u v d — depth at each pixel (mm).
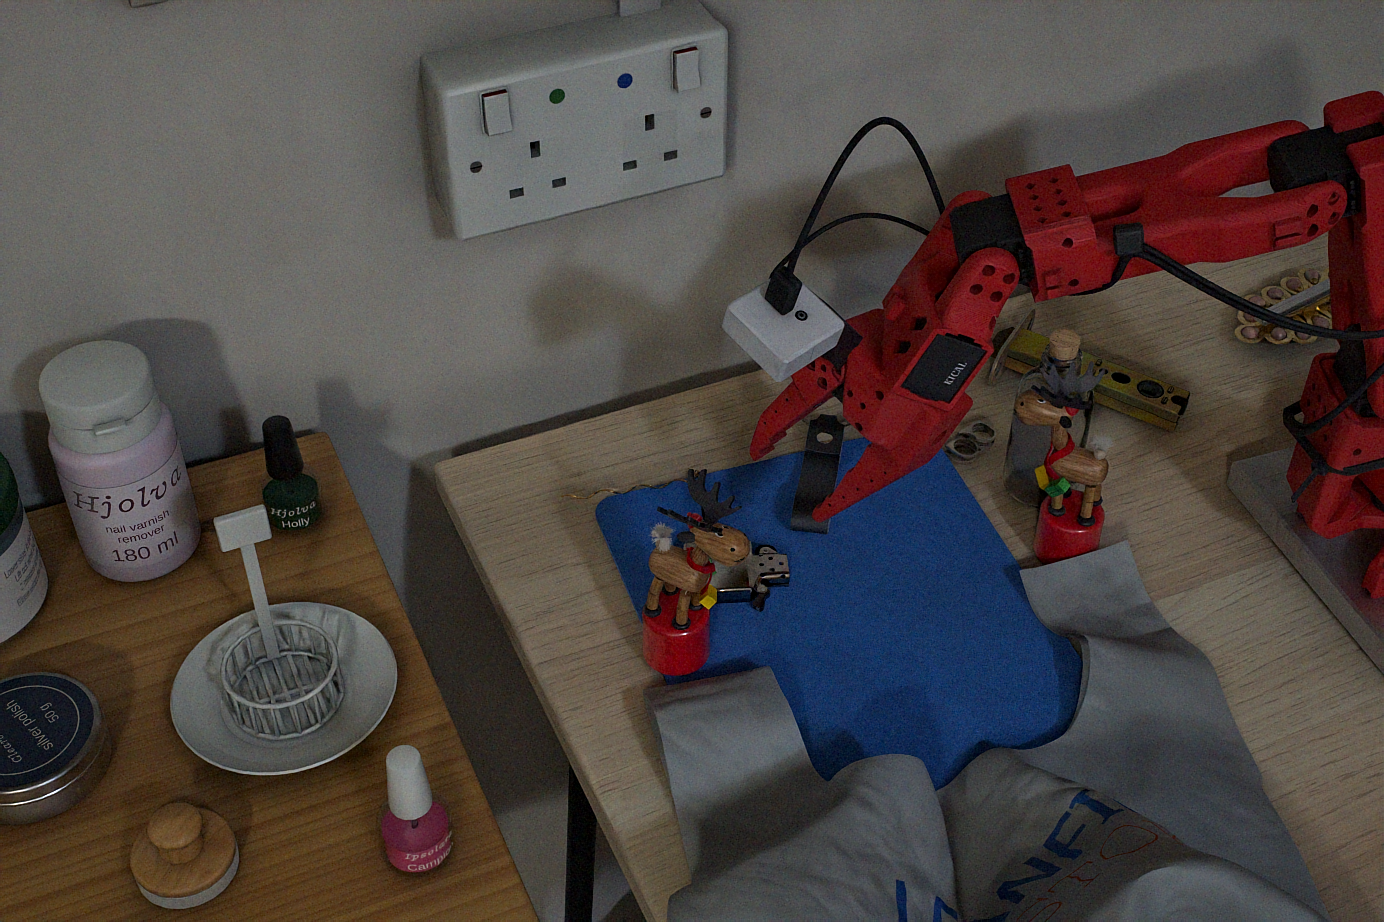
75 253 838
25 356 862
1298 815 791
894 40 958
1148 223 727
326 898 726
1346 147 722
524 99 840
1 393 869
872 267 1059
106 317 866
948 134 1017
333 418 964
